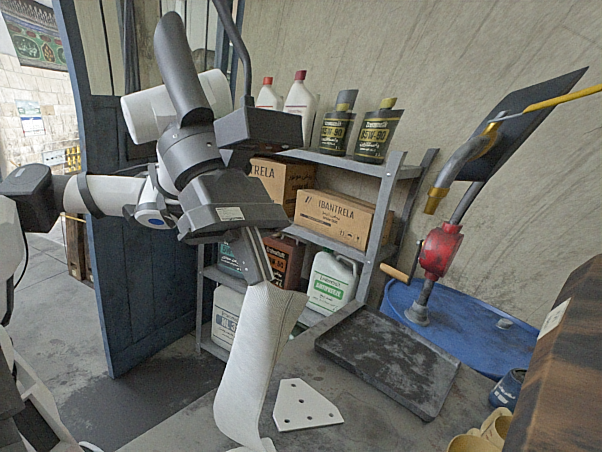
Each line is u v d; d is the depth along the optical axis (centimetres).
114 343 180.7
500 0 81.0
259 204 32.4
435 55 87.5
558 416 14.9
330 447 54.9
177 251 177.4
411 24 88.7
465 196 63.5
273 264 147.2
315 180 131.2
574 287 27.9
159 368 202.3
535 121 47.4
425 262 74.8
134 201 58.4
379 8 91.6
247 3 111.6
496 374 71.4
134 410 180.3
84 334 225.9
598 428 14.4
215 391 63.8
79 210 61.6
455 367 69.3
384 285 137.4
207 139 29.4
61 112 433.6
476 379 67.0
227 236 33.9
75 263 271.3
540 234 87.8
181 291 198.9
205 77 29.9
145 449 55.1
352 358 70.3
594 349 19.4
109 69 93.7
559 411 15.2
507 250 93.2
